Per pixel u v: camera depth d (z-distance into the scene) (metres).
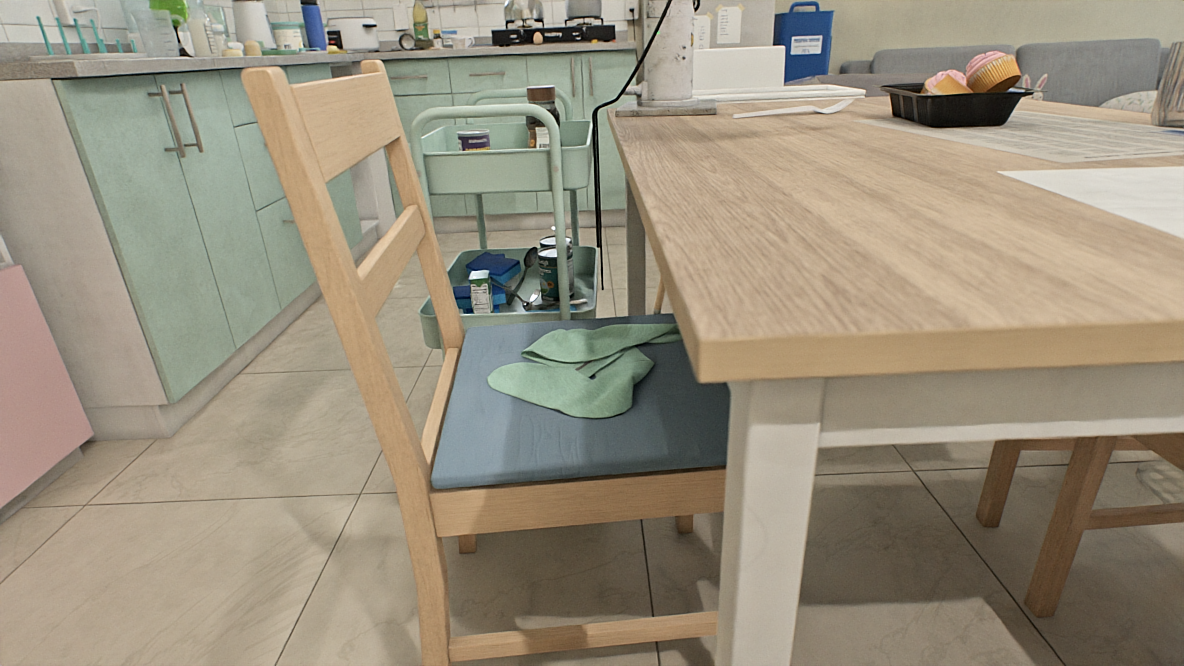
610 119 1.206
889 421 0.361
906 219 0.462
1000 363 0.298
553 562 1.164
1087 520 0.933
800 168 0.659
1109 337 0.293
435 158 1.017
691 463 0.689
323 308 2.395
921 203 0.503
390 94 0.873
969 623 1.009
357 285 0.591
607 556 1.173
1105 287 0.327
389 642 1.020
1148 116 0.918
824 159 0.701
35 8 1.854
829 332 0.291
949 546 1.162
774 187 0.579
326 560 1.193
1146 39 3.285
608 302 2.336
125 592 1.139
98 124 1.350
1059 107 1.064
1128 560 1.115
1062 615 1.016
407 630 1.040
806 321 0.303
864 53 3.466
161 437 1.604
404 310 2.344
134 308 1.458
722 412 0.760
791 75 3.238
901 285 0.341
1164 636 0.974
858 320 0.302
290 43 2.551
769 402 0.345
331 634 1.038
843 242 0.416
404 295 2.490
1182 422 0.364
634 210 1.399
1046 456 1.394
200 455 1.528
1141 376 0.351
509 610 1.069
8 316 1.308
